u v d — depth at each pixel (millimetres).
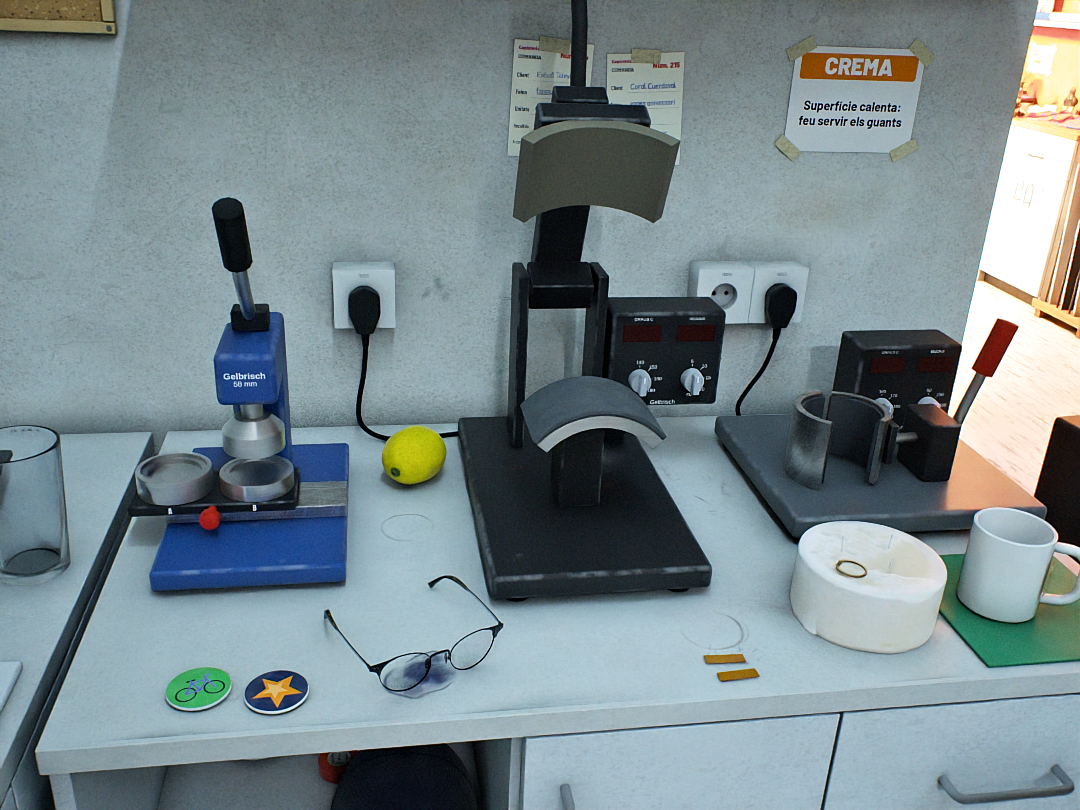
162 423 1419
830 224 1459
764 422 1424
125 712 883
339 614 1029
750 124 1381
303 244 1350
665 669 970
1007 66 1406
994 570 1040
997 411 3937
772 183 1420
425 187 1345
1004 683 983
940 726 993
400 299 1402
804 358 1542
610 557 1077
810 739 972
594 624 1032
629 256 1430
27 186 1265
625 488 1223
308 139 1296
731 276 1420
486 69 1297
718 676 963
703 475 1352
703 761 961
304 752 881
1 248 1290
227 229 962
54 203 1279
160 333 1367
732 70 1347
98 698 899
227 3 1218
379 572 1103
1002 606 1048
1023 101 5520
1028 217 5199
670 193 1402
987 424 3814
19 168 1255
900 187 1453
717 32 1324
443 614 1037
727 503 1282
